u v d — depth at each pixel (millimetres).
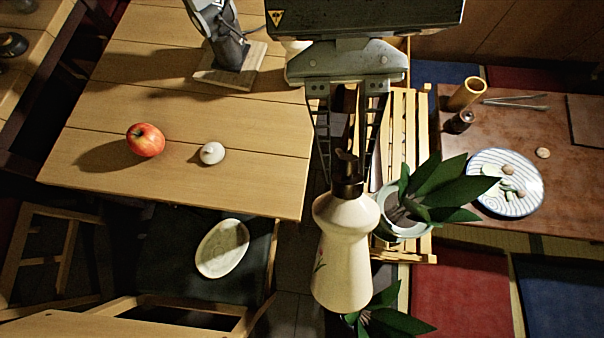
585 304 1000
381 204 637
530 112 980
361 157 237
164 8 712
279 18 154
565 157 914
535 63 1408
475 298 1016
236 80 602
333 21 154
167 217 768
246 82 599
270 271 936
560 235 826
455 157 453
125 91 618
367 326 832
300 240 1164
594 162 905
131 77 632
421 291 1035
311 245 1155
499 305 1007
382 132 840
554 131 950
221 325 1057
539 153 910
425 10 151
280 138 563
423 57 1474
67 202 1259
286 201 514
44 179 545
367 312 894
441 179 497
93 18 881
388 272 1108
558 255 1110
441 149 940
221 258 716
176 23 691
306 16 153
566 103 983
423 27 155
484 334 974
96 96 616
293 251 1149
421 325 635
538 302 1010
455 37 1326
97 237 1196
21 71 650
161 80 627
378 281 1097
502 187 865
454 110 979
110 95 616
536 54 1355
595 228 829
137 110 599
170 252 733
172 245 739
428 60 1438
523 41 1295
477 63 1461
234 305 717
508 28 1242
